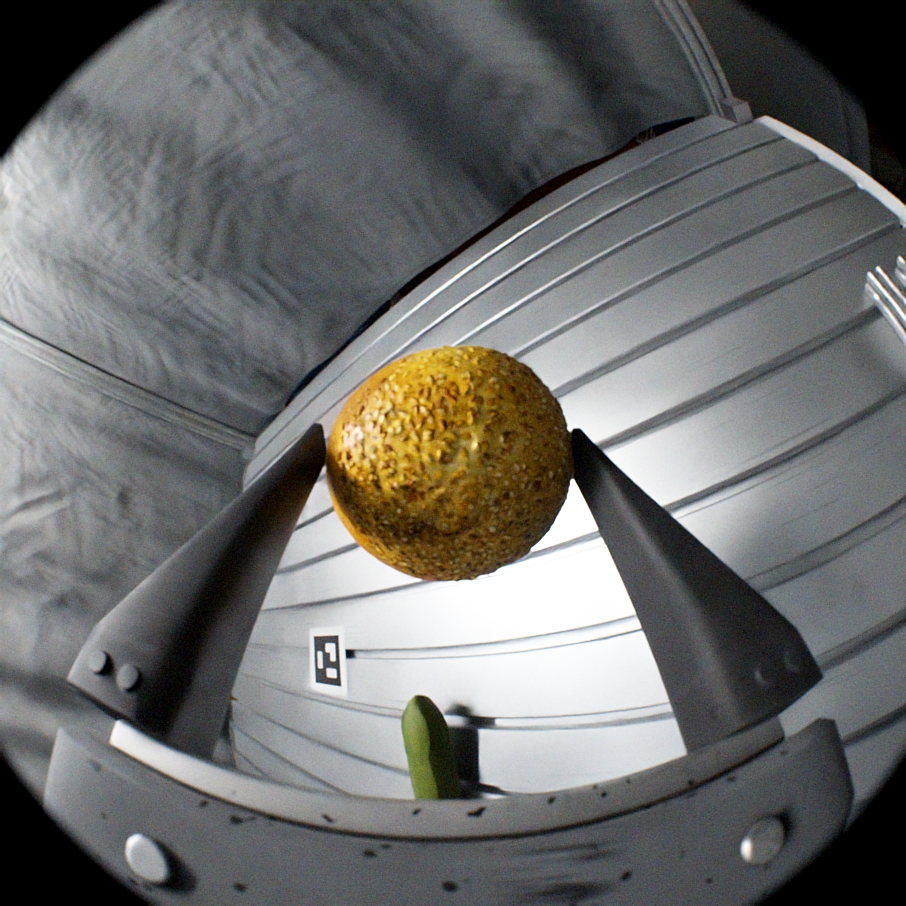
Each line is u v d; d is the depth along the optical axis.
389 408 0.086
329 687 0.327
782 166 0.156
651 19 0.129
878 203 0.083
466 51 0.213
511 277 0.348
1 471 0.273
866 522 0.099
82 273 0.316
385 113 0.268
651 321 0.229
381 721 0.267
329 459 0.099
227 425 0.715
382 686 0.282
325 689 0.330
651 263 0.240
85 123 0.122
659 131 1.036
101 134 0.153
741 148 0.189
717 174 0.207
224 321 0.509
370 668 0.298
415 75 0.236
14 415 0.315
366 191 0.361
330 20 0.152
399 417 0.085
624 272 0.256
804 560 0.129
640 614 0.063
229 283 0.426
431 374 0.086
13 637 0.206
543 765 0.172
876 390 0.104
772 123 0.160
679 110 0.237
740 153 0.193
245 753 0.419
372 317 1.527
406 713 0.207
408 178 0.350
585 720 0.180
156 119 0.187
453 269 0.430
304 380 1.622
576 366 0.263
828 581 0.108
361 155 0.315
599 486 0.088
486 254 0.394
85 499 0.433
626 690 0.163
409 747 0.192
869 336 0.108
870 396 0.107
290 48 0.169
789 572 0.133
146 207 0.278
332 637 0.349
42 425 0.372
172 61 0.124
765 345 0.165
